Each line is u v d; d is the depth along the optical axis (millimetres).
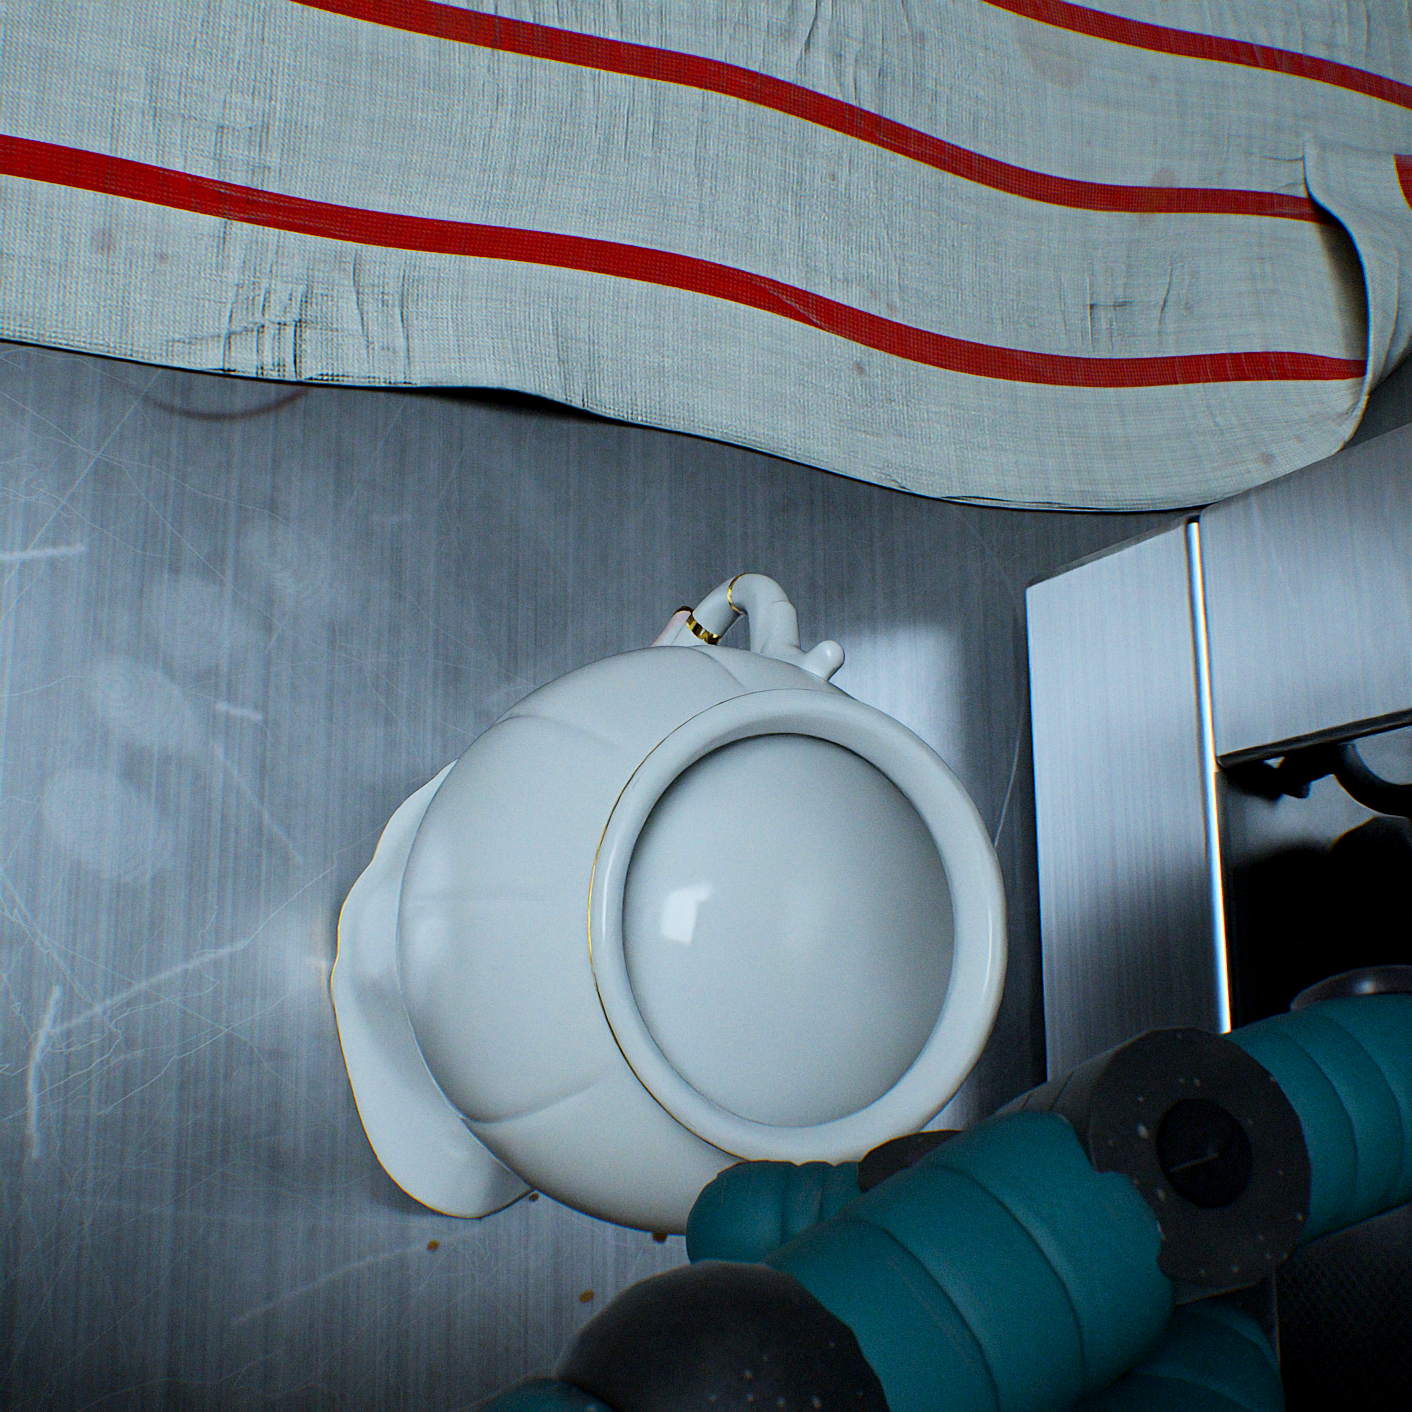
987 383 416
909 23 428
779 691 248
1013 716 402
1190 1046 120
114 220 330
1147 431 435
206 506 328
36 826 304
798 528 386
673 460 375
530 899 243
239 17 350
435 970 251
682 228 387
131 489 323
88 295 325
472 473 354
